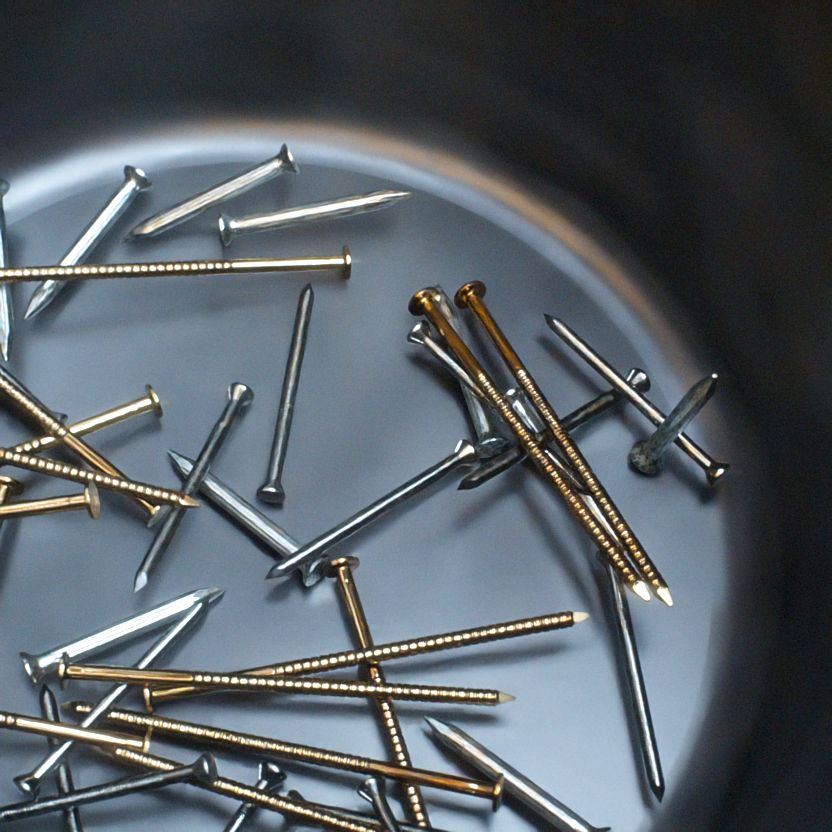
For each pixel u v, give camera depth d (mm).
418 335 377
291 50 392
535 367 386
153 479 373
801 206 336
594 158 383
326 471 375
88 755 349
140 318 389
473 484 357
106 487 359
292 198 402
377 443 378
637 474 376
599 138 378
